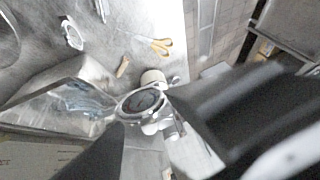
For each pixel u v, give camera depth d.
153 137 1.400
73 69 0.258
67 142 0.434
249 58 1.560
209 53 1.582
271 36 1.138
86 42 0.311
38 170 0.326
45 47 0.293
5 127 0.281
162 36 0.358
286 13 0.973
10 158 0.286
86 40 0.307
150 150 1.197
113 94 0.347
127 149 0.803
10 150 0.291
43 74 0.307
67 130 0.395
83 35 0.295
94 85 0.251
